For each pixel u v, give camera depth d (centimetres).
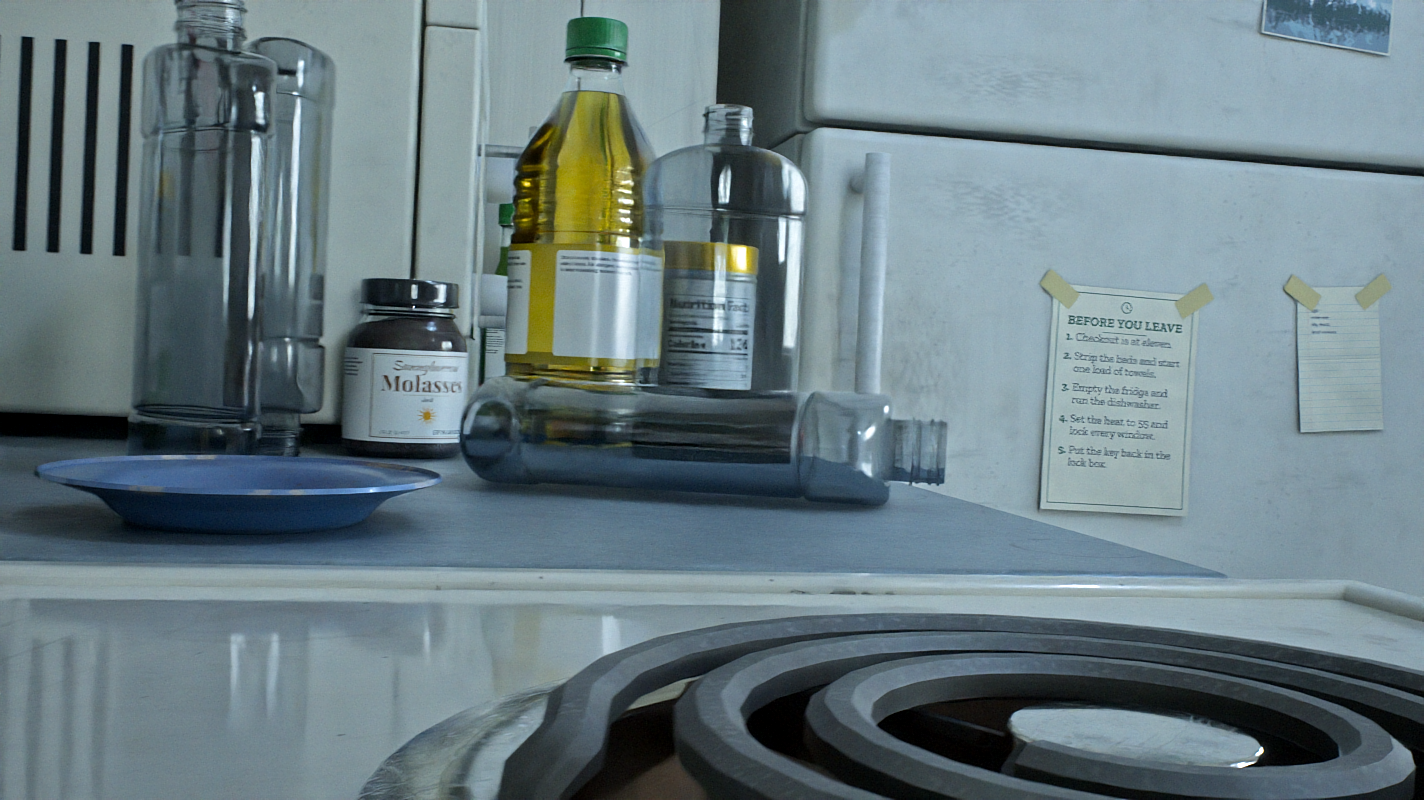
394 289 68.8
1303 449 137.0
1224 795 15.6
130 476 43.4
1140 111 132.6
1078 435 131.7
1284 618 35.9
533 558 37.6
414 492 53.3
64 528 39.2
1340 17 136.5
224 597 32.0
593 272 78.5
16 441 68.7
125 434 76.9
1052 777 16.2
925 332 128.7
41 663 24.9
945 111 128.6
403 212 74.1
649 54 127.7
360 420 68.7
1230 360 135.1
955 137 135.7
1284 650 23.6
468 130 74.6
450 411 69.7
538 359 79.7
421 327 68.9
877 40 127.1
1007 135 132.1
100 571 33.0
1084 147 138.4
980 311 129.8
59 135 71.4
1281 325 136.2
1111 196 132.2
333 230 73.6
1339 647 32.2
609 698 18.7
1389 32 137.5
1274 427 136.3
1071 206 131.4
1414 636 34.1
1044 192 130.8
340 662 26.0
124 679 24.0
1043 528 50.8
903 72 127.7
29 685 23.3
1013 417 130.7
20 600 30.6
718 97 169.0
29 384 71.5
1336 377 137.3
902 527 49.0
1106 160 132.0
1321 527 137.6
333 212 73.6
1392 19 137.6
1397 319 138.8
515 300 80.8
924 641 23.1
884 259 121.7
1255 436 135.9
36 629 27.7
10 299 71.2
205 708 22.4
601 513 49.1
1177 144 134.0
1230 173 134.7
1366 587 39.4
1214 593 38.8
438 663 26.3
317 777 19.1
